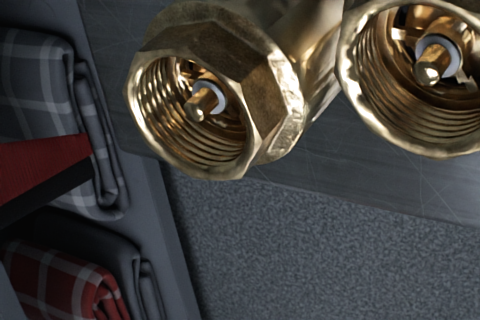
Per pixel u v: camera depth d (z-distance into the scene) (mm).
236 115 219
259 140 202
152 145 222
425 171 271
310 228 1696
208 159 222
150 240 1824
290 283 1829
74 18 1545
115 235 1859
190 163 220
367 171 284
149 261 1863
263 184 1693
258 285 1891
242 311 1980
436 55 169
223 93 212
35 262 1812
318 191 302
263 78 202
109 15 305
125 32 305
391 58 187
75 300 1744
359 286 1720
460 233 1500
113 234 1863
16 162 63
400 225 1565
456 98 184
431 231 1533
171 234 1813
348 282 1731
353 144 281
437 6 157
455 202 272
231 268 1906
